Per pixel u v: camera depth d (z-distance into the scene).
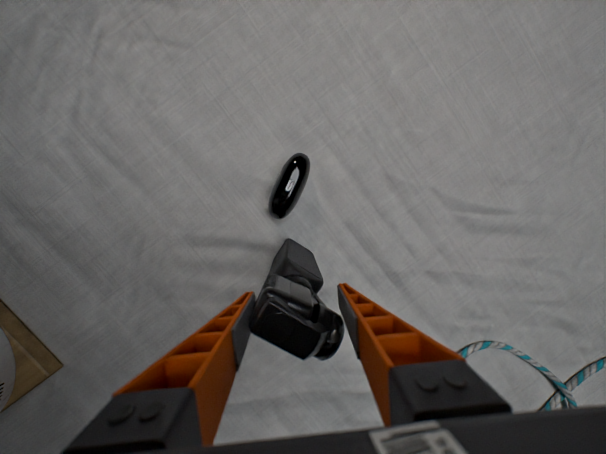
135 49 0.206
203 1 0.205
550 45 0.227
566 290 0.254
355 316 0.084
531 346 0.258
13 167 0.209
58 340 0.226
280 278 0.114
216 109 0.215
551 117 0.234
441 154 0.231
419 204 0.235
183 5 0.205
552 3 0.224
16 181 0.210
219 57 0.211
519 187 0.239
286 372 0.243
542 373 0.262
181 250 0.225
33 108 0.205
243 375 0.241
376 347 0.063
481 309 0.250
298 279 0.133
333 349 0.101
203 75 0.211
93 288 0.223
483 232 0.242
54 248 0.218
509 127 0.233
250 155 0.220
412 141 0.228
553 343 0.259
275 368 0.242
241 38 0.210
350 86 0.220
